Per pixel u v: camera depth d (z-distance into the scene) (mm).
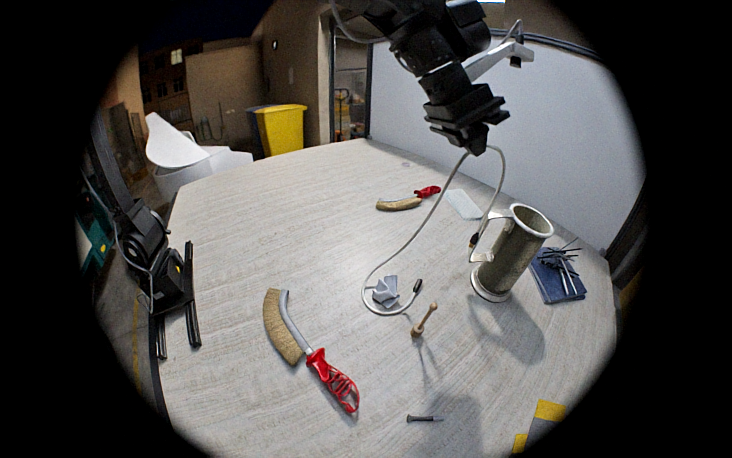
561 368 179
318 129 2621
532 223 308
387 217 595
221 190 720
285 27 2315
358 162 974
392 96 1095
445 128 216
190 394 154
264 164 956
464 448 123
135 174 2849
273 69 3269
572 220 528
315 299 361
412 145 1133
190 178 983
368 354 275
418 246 494
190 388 163
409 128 1099
